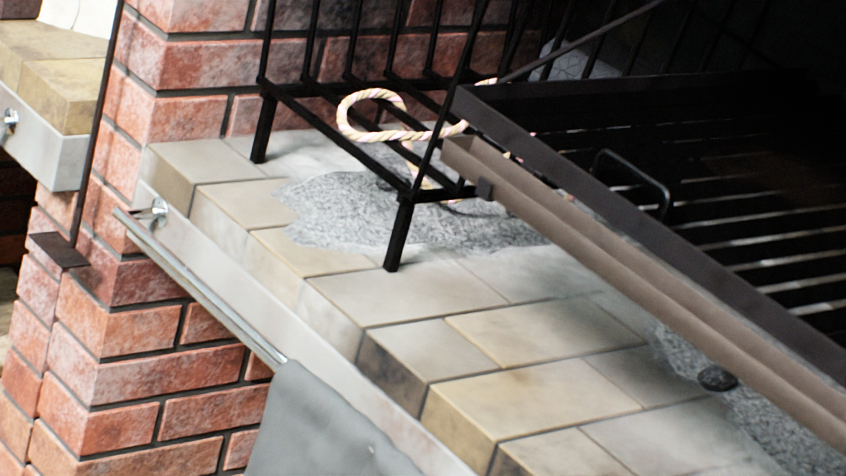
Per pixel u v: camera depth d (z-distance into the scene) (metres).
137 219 2.433
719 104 2.317
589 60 2.315
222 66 2.495
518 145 2.056
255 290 2.323
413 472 2.041
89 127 2.569
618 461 2.066
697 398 2.242
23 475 2.787
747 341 1.838
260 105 2.567
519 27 2.203
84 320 2.617
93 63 2.660
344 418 2.109
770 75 2.462
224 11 2.459
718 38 2.438
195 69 2.470
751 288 1.838
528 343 2.248
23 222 3.719
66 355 2.660
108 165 2.541
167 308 2.635
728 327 1.854
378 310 2.226
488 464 2.041
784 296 1.871
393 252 2.305
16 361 2.764
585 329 2.317
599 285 2.434
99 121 2.485
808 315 1.838
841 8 2.500
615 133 2.147
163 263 2.464
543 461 2.020
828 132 2.332
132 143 2.505
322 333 2.237
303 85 2.596
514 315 2.302
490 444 2.041
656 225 1.920
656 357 2.300
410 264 2.363
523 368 2.191
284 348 2.290
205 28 2.452
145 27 2.457
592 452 2.062
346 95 2.539
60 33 2.724
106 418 2.659
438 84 2.621
